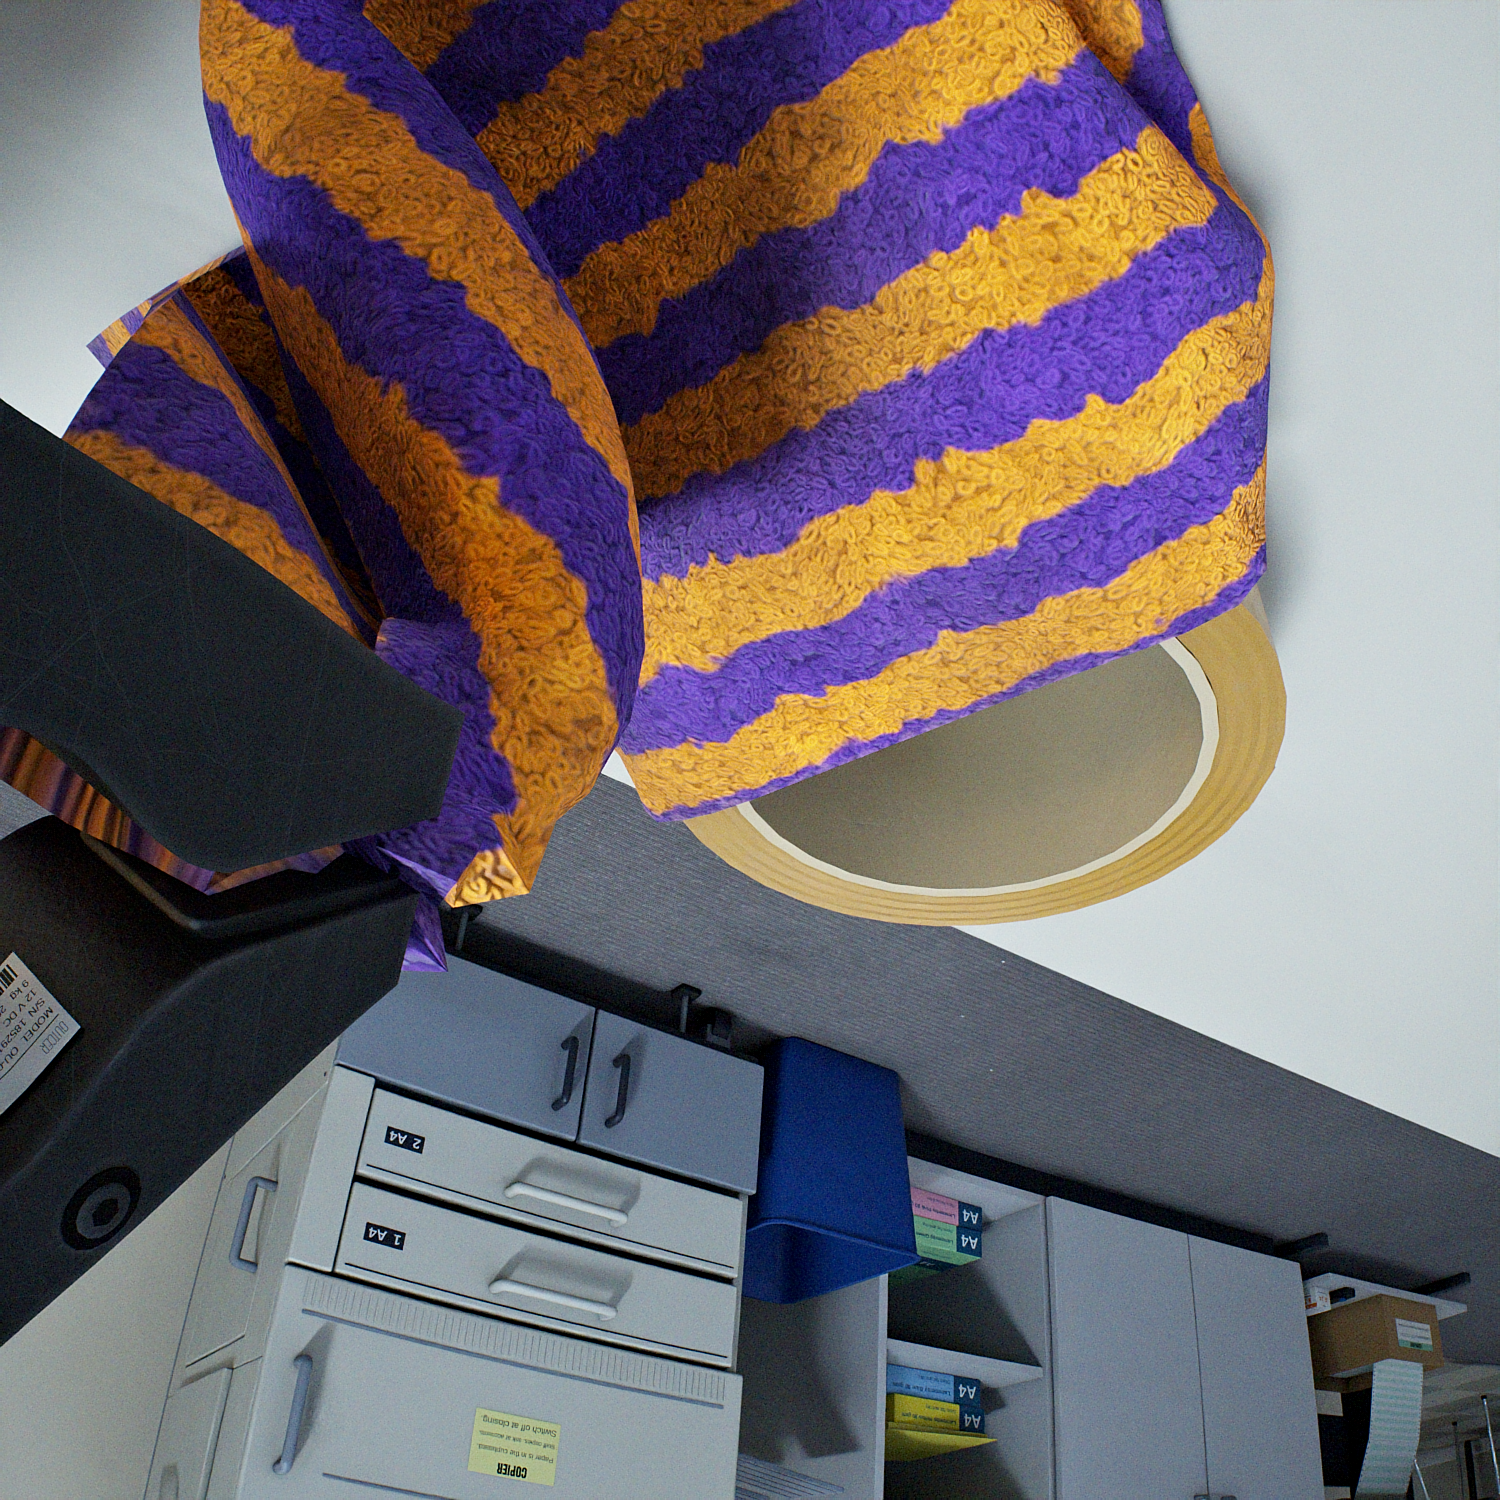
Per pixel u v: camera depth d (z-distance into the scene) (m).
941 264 0.147
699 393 0.172
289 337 0.141
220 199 0.184
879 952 1.773
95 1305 1.752
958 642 0.176
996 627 0.174
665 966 1.841
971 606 0.171
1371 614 0.236
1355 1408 3.005
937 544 0.164
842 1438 1.892
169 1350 1.782
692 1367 1.536
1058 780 0.239
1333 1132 2.206
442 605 0.123
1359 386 0.197
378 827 0.085
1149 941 0.333
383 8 0.144
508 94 0.155
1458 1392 4.227
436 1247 1.438
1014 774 0.246
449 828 0.094
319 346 0.133
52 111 0.171
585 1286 1.517
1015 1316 2.206
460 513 0.118
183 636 0.063
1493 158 0.162
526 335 0.124
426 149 0.127
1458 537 0.219
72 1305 1.731
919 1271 2.318
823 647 0.178
